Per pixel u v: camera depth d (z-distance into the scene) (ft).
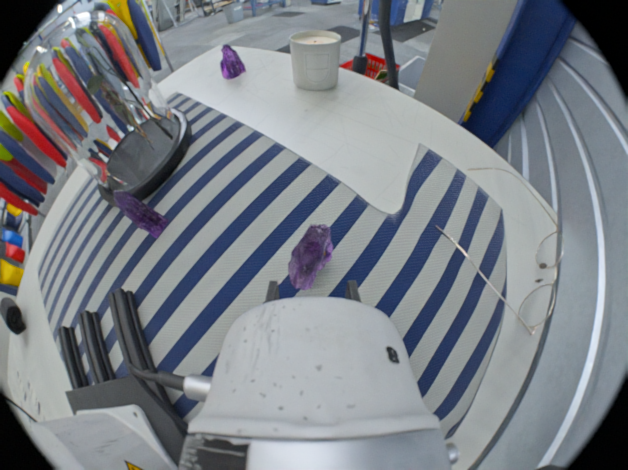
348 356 0.187
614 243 0.202
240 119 0.736
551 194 0.685
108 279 0.526
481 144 0.698
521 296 0.485
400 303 0.500
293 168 0.638
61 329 0.388
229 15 8.064
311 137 0.688
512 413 0.343
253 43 6.725
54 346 0.416
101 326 0.470
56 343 0.420
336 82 0.790
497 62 1.133
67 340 0.389
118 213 0.609
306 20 7.894
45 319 0.453
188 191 0.623
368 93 0.782
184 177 0.643
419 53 6.468
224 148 0.677
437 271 0.523
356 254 0.545
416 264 0.532
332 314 0.235
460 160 0.661
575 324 0.293
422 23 8.983
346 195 0.605
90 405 0.293
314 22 7.707
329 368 0.174
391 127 0.707
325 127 0.705
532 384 0.343
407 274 0.524
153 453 0.251
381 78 4.085
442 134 0.704
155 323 0.486
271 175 0.630
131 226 0.589
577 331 0.271
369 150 0.667
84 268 0.538
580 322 0.274
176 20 12.604
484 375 0.416
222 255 0.551
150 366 0.421
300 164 0.644
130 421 0.291
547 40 0.539
